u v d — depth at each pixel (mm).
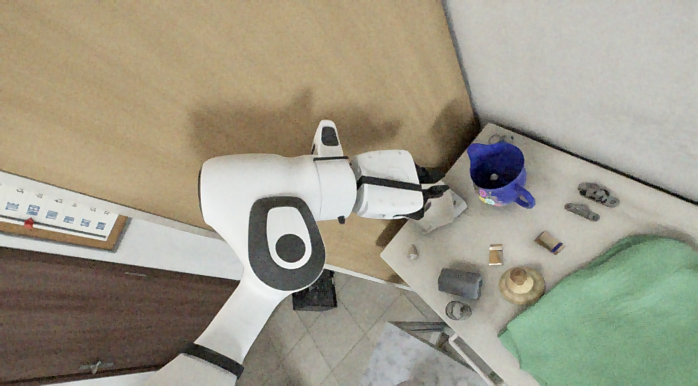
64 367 1517
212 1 282
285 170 296
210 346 326
